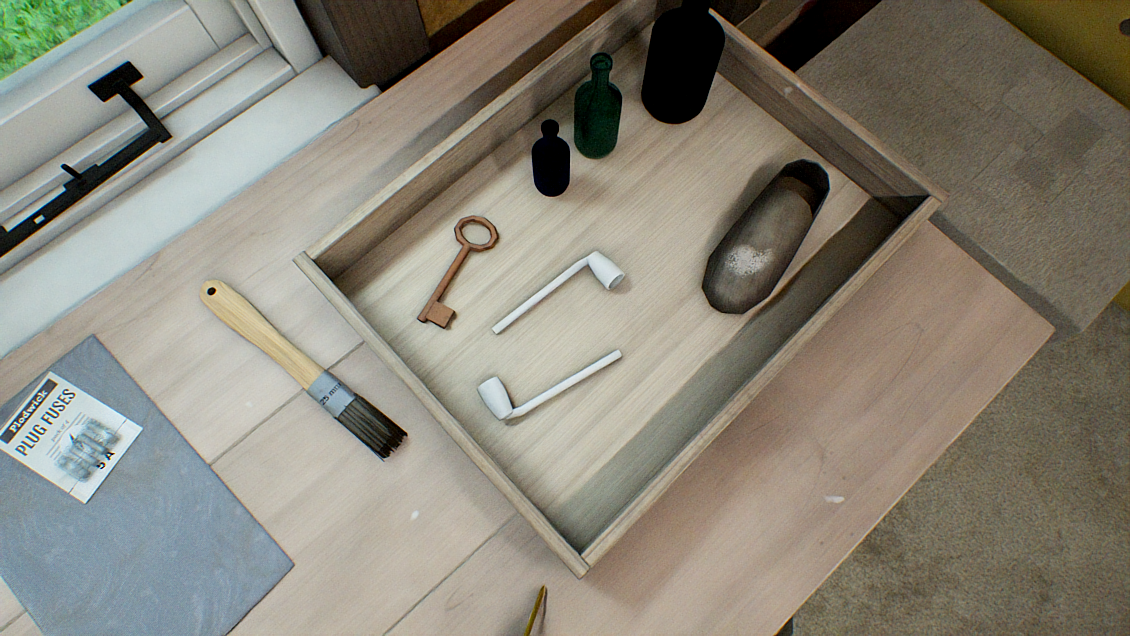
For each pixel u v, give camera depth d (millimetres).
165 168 663
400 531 534
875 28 1163
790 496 542
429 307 578
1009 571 1267
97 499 540
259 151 669
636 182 625
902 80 1129
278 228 620
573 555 472
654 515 537
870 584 1261
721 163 631
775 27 1426
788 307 585
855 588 1259
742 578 522
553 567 525
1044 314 1020
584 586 521
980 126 1099
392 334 578
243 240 616
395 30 661
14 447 551
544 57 680
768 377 512
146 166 655
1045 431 1351
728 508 539
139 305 596
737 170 629
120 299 598
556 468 542
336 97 689
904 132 1096
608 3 702
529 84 598
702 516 537
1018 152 1082
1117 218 1045
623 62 668
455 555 528
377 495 543
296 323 590
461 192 622
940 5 1179
